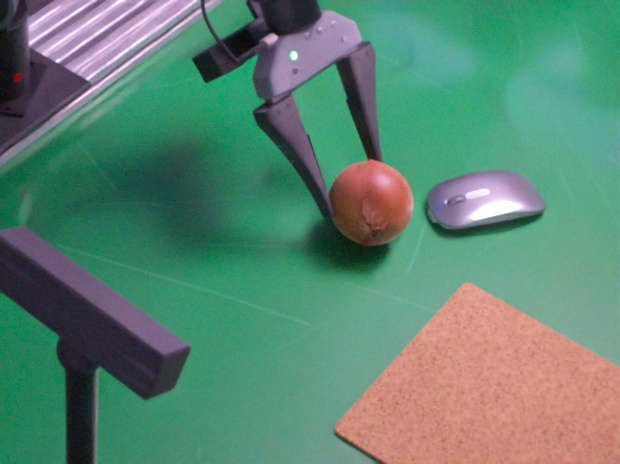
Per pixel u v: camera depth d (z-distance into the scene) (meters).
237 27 1.493
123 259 1.253
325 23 1.223
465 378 1.181
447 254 1.283
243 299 1.230
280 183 1.333
